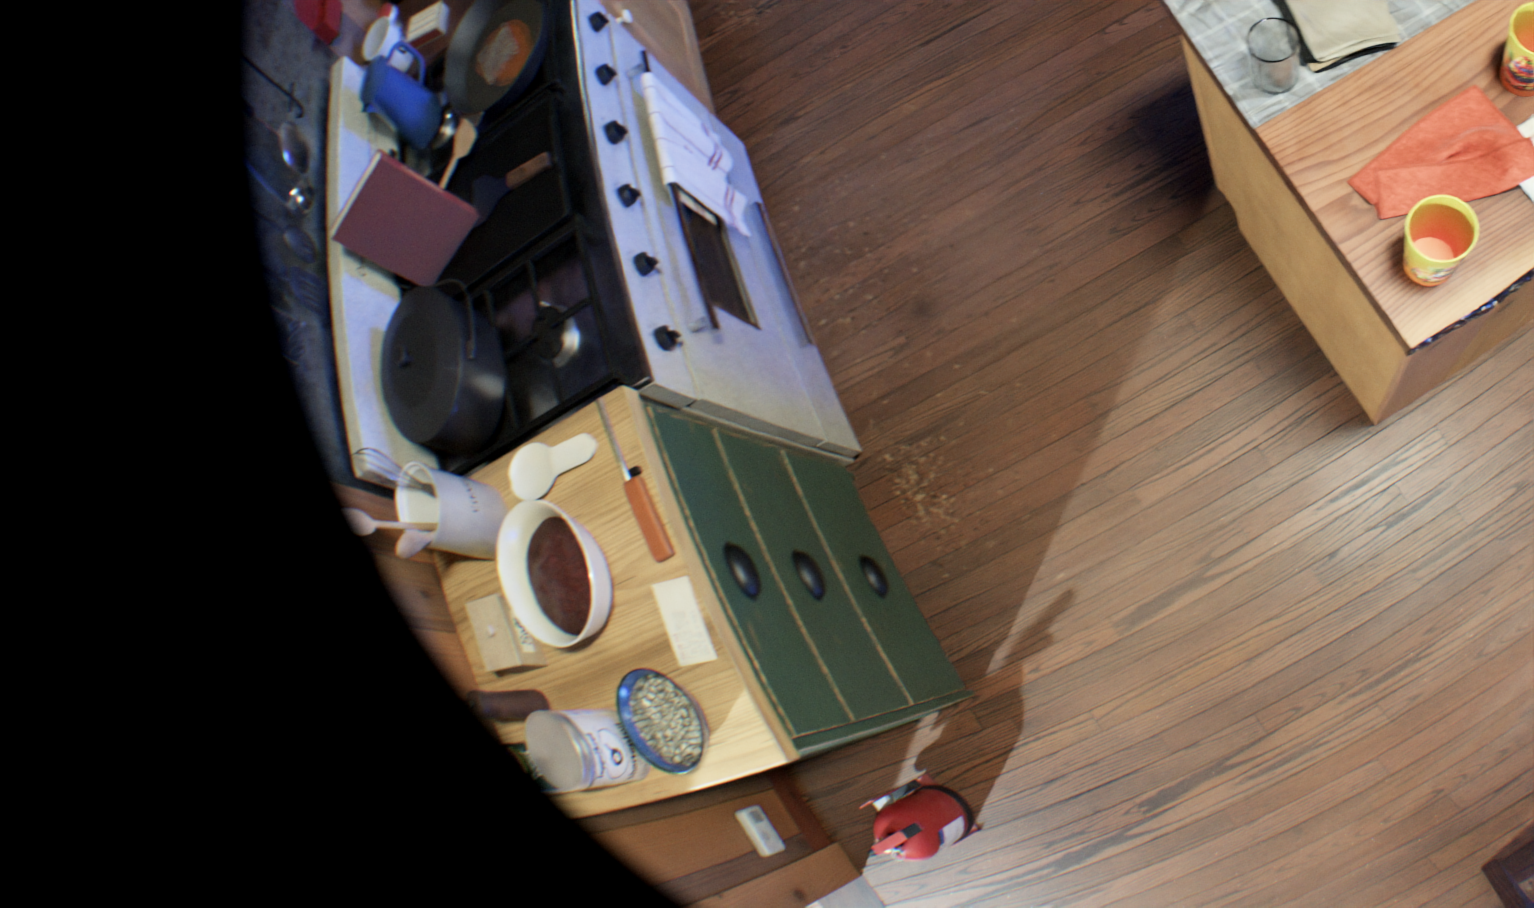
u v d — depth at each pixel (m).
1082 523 1.829
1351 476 1.882
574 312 1.128
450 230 1.129
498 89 1.314
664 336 1.220
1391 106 1.272
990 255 2.130
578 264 1.203
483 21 1.381
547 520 0.911
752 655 0.948
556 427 1.029
